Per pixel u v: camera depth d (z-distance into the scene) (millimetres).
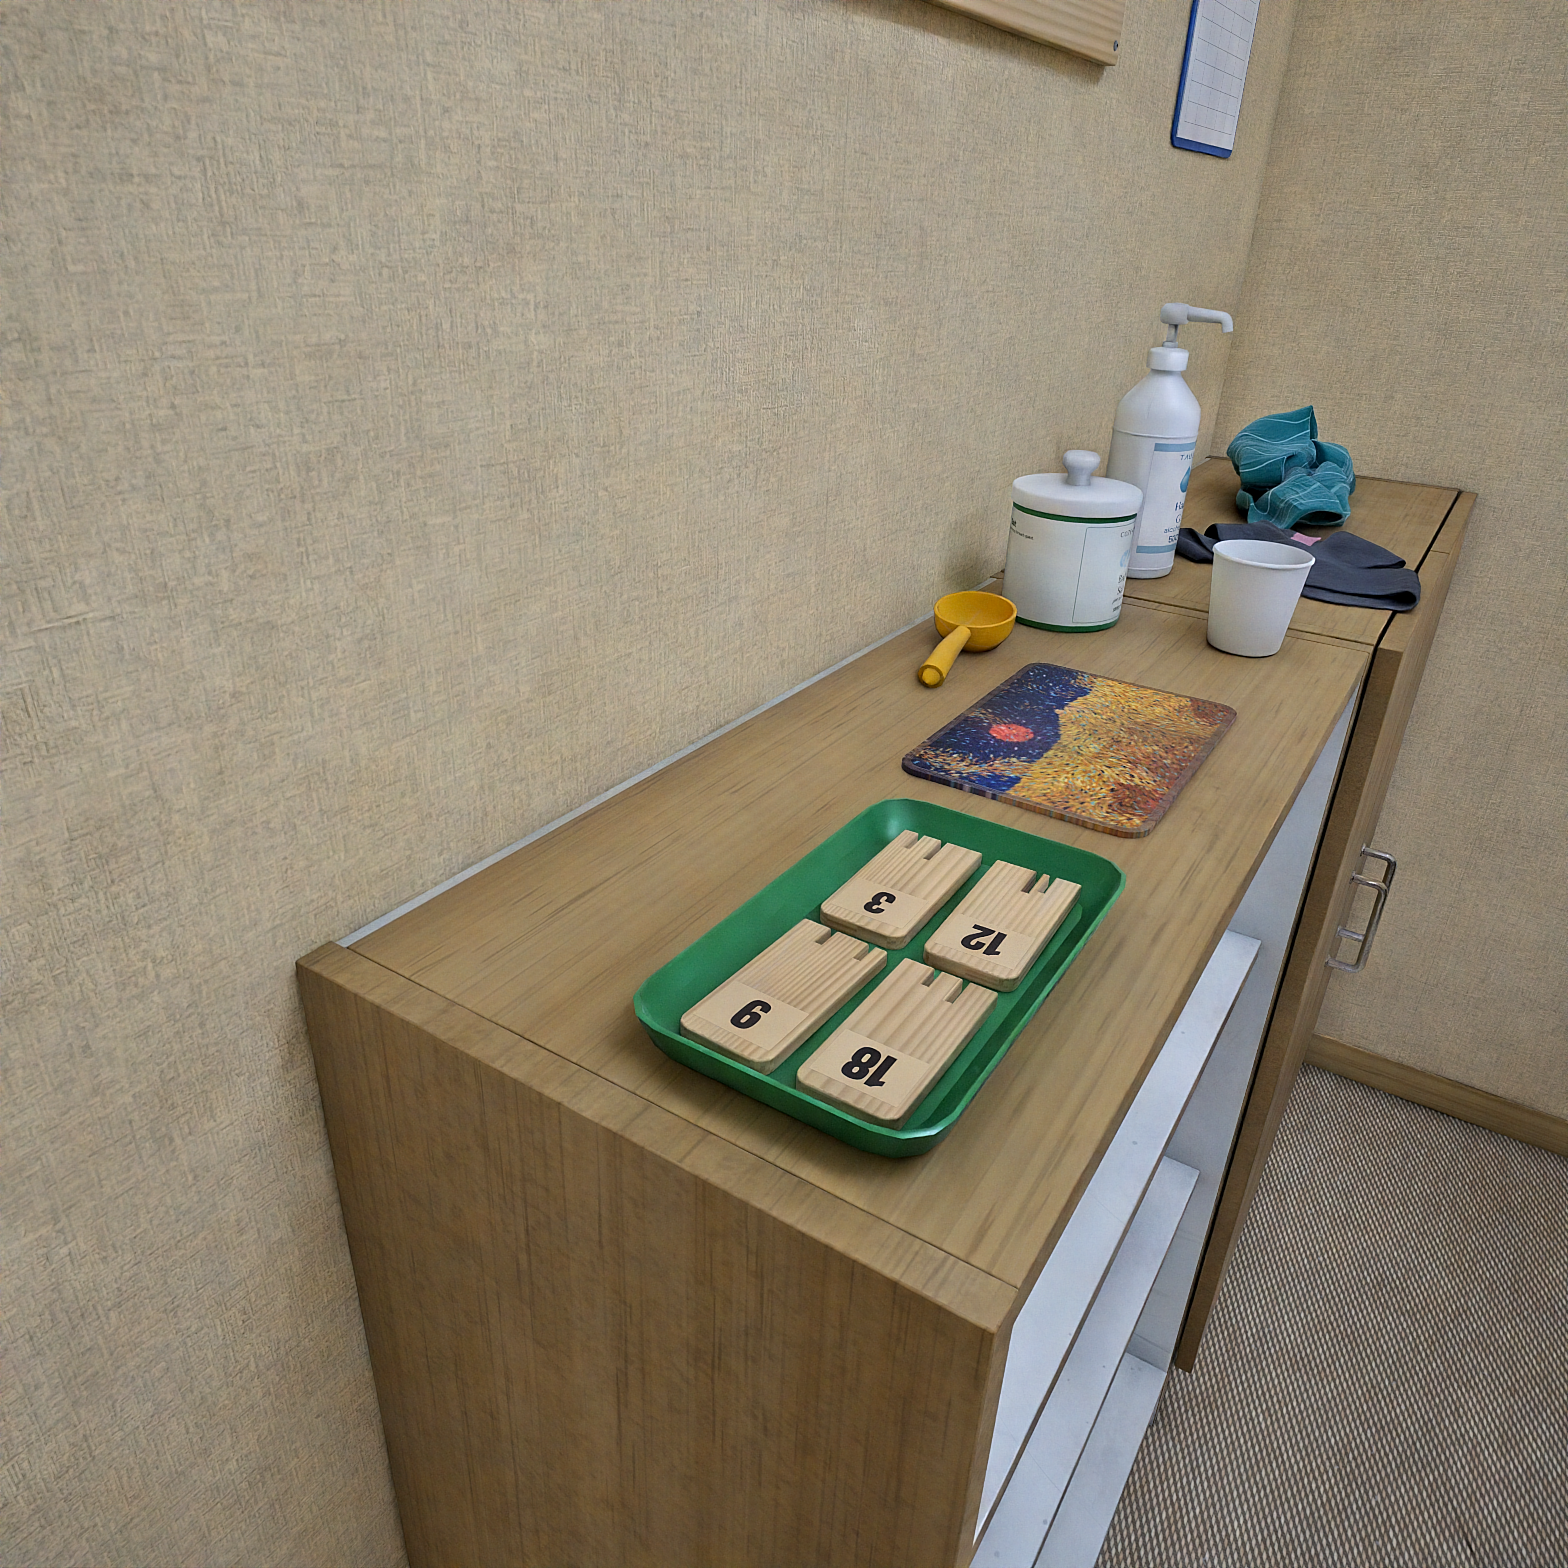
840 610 767
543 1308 446
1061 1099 399
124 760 375
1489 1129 1655
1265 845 578
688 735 653
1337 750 871
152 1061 414
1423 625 1035
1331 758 876
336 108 376
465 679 494
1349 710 856
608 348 513
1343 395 1425
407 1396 551
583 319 495
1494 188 1273
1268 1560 1111
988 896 495
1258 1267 1423
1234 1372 1291
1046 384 971
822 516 714
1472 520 1399
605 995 441
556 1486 498
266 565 399
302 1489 547
